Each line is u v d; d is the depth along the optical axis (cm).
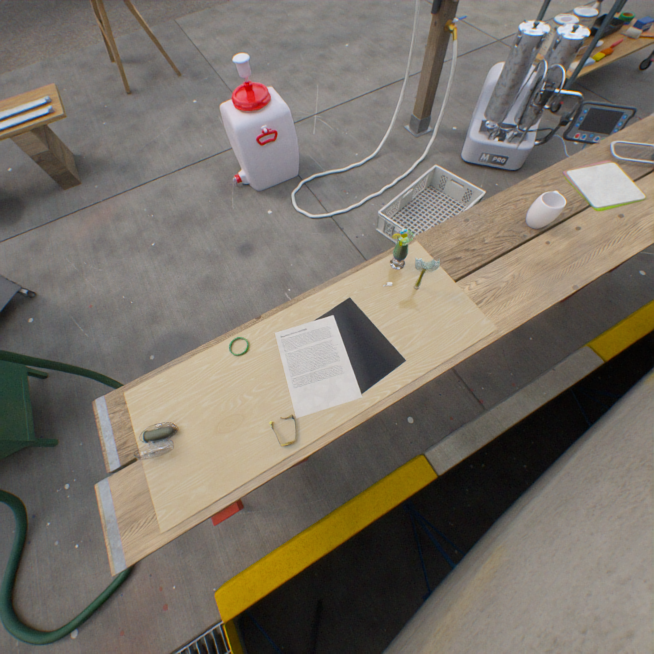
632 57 261.4
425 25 306.5
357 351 93.0
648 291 166.2
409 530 254.4
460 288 100.4
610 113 167.1
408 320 96.5
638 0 302.7
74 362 168.3
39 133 206.3
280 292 180.0
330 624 231.9
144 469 82.2
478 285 100.9
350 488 133.9
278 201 212.4
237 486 79.1
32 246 207.8
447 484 267.2
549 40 219.7
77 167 241.8
